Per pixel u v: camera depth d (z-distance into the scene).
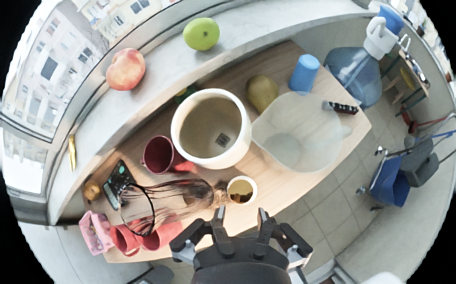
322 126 0.307
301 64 0.259
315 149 0.296
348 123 0.293
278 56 0.387
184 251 0.095
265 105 0.299
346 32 0.495
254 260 0.084
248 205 0.289
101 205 0.354
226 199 0.301
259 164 0.311
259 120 0.340
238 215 0.286
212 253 0.092
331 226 0.807
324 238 0.787
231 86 0.381
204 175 0.326
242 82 0.379
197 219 0.143
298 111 0.329
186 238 0.107
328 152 0.287
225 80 0.391
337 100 0.316
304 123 0.318
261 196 0.290
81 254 0.327
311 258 0.749
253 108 0.352
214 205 0.302
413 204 0.306
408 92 0.732
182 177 0.334
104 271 0.397
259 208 0.180
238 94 0.370
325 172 0.276
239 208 0.291
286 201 0.277
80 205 0.513
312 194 0.931
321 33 0.437
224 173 0.319
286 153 0.307
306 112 0.324
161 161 0.319
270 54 0.394
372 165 0.855
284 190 0.285
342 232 0.758
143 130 0.397
